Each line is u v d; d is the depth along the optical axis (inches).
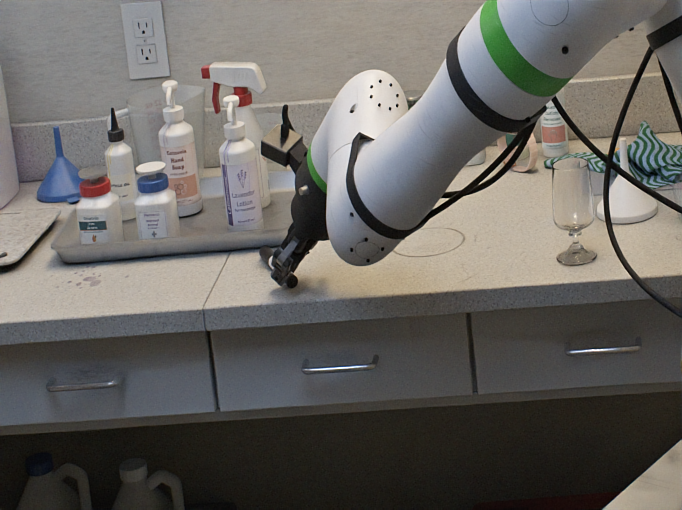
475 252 103.90
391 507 128.84
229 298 101.06
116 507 117.36
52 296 103.84
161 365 102.70
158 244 107.39
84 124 122.14
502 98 81.27
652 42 85.09
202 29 120.78
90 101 122.44
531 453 127.22
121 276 105.69
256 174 108.98
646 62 87.52
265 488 128.98
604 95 119.75
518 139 85.57
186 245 107.45
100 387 101.80
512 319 100.89
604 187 88.66
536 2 78.50
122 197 113.44
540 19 78.59
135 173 122.88
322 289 100.99
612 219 105.92
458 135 83.63
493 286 99.09
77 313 101.15
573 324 100.78
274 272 100.78
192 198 113.42
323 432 127.66
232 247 107.56
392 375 102.11
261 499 129.21
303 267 104.29
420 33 120.06
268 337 101.93
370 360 101.95
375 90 92.12
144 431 128.36
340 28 120.26
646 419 126.12
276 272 100.70
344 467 128.25
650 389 102.15
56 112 122.76
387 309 99.65
